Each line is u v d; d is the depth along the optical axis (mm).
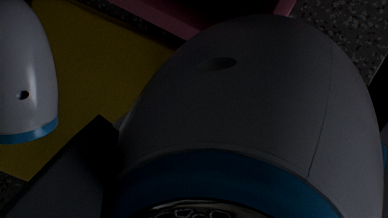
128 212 121
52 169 114
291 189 117
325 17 492
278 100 132
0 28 441
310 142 126
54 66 476
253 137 123
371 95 1274
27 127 463
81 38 504
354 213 125
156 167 122
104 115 516
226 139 123
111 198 123
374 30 491
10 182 542
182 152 123
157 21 441
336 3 489
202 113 129
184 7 458
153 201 119
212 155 120
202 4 473
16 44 444
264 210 115
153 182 119
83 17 499
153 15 441
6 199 545
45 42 463
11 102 452
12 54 444
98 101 514
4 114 455
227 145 121
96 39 503
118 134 138
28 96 454
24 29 448
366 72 498
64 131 522
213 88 134
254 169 118
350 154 132
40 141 525
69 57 508
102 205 121
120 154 134
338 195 123
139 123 137
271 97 132
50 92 467
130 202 121
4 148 526
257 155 120
